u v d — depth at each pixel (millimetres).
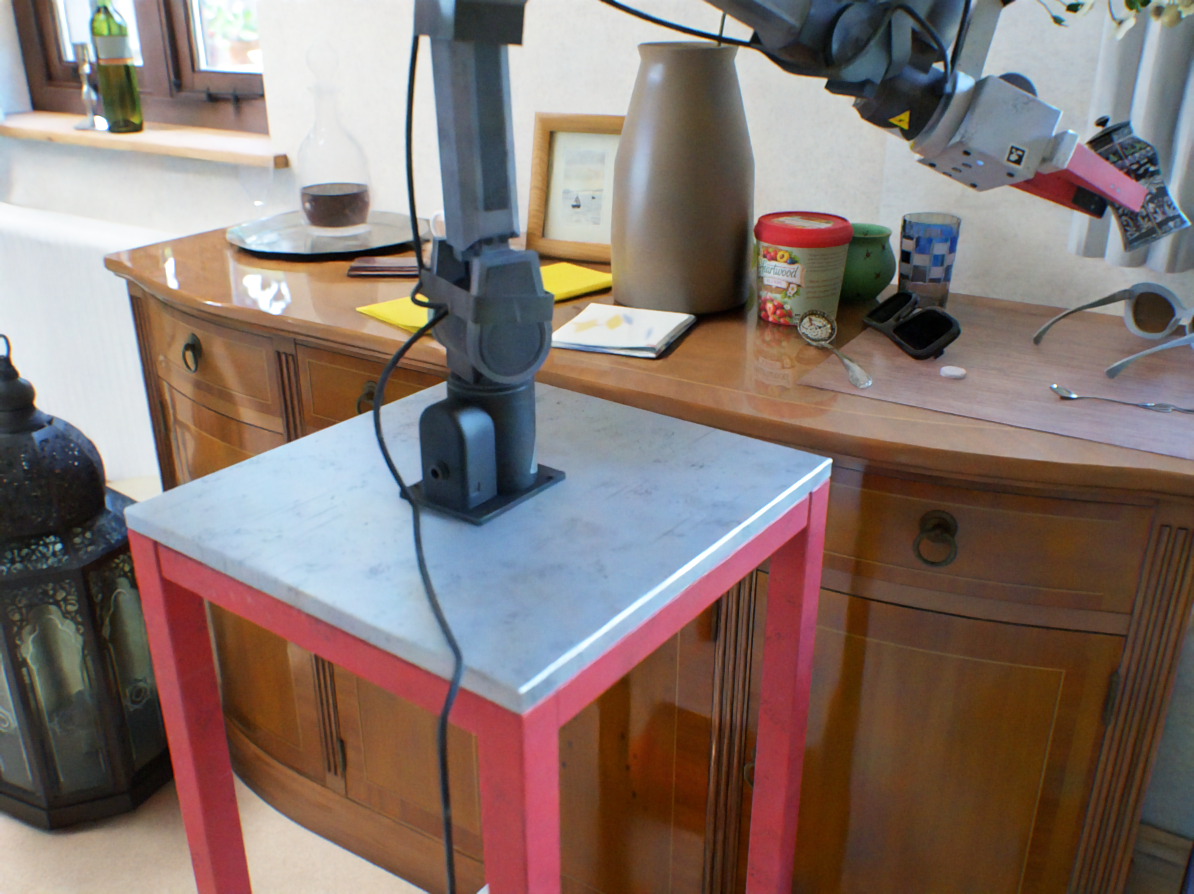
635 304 1329
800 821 1204
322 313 1335
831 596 1084
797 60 831
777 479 838
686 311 1309
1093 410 1039
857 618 1080
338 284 1458
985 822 1120
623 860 1377
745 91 1512
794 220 1294
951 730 1089
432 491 794
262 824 1737
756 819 1008
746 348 1212
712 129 1242
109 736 1688
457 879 1557
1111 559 982
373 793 1616
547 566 716
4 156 2477
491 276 725
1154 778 1538
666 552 734
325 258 1589
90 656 1629
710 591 756
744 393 1083
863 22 814
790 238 1241
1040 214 1366
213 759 877
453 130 708
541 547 740
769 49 825
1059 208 1352
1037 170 887
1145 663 1007
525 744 608
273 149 2026
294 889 1614
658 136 1247
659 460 871
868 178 1464
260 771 1757
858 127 1448
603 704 1302
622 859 1377
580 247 1559
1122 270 1338
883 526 1033
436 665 629
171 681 838
